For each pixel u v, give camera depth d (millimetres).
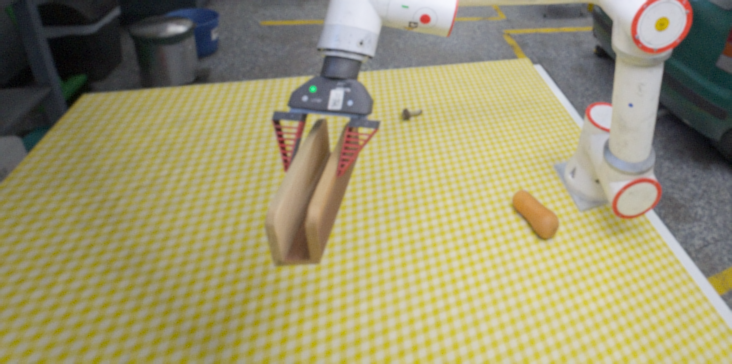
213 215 792
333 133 1054
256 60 2593
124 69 2284
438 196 933
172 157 896
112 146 893
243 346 613
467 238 849
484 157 1076
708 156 2555
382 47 3037
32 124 1834
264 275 710
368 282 731
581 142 998
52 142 874
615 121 798
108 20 2159
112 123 951
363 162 984
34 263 662
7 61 1932
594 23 3288
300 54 2749
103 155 868
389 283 737
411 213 879
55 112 1527
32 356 560
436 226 861
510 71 1515
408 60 2937
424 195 928
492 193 971
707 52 2270
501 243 853
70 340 582
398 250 797
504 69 1521
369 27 578
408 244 812
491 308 730
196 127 987
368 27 577
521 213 913
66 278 651
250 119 1045
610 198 830
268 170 912
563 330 719
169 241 732
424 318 695
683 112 2412
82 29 2018
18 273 645
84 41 2048
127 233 731
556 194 1005
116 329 604
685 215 2065
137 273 676
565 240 889
